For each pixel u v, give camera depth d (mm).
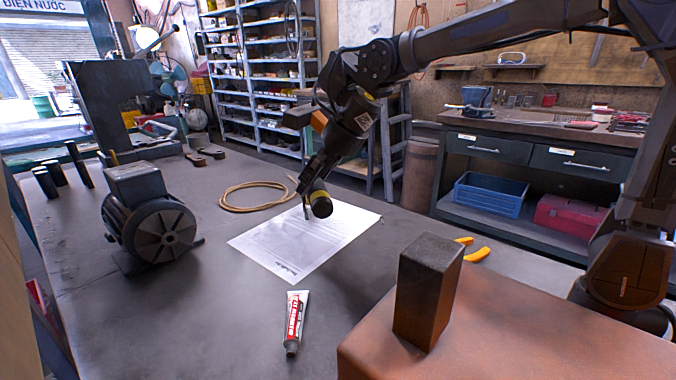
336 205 751
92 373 364
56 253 595
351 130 496
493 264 530
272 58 3223
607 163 1324
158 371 364
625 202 300
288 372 359
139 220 486
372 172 2603
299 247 590
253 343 396
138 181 494
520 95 1911
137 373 362
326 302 459
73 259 575
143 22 5833
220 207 760
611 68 1677
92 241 631
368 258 555
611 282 312
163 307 458
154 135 1543
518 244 1982
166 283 507
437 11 2208
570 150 1397
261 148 4022
